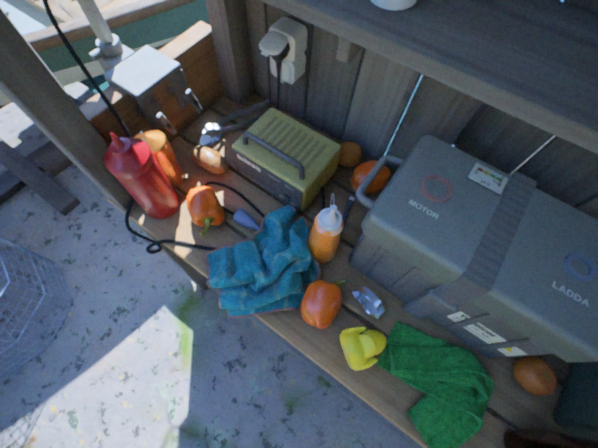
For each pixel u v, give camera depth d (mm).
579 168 510
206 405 1232
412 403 552
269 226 693
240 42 723
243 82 815
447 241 435
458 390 535
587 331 385
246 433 1193
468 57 328
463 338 578
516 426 542
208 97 836
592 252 432
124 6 1056
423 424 529
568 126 296
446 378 542
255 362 1303
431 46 335
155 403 1232
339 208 724
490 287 406
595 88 311
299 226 645
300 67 674
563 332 388
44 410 1216
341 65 642
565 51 335
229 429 1198
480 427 507
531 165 556
